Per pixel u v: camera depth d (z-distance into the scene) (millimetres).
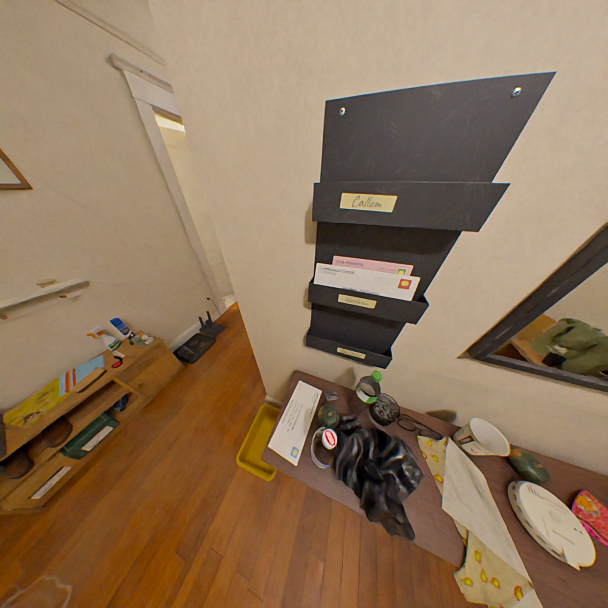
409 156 233
